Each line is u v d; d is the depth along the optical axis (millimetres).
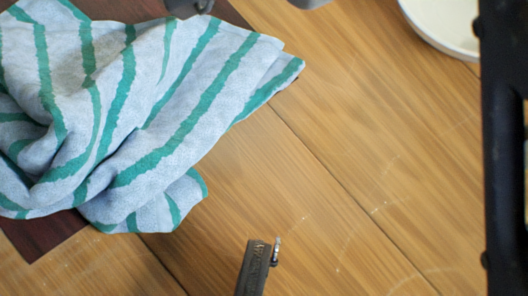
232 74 1116
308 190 1104
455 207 1101
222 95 1105
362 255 1081
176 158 1062
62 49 1130
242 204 1098
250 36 1147
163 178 1055
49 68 1105
